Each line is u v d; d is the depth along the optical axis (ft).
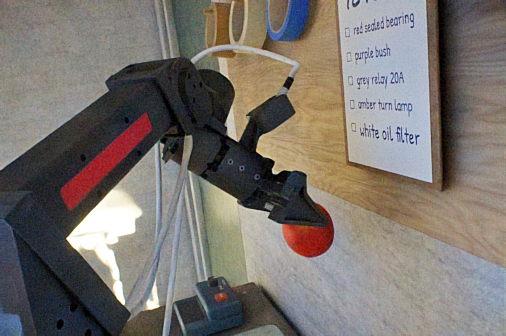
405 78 1.435
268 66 2.705
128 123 1.240
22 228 0.841
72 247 0.939
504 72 1.167
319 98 2.160
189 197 7.035
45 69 6.423
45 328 0.889
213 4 2.985
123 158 1.218
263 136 3.014
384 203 1.797
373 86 1.607
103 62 6.650
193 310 3.426
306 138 2.380
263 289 3.919
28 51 6.322
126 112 1.238
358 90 1.703
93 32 6.546
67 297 0.944
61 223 1.007
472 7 1.225
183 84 1.459
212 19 3.143
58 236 0.910
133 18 6.687
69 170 1.035
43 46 6.371
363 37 1.615
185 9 5.546
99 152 1.129
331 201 2.380
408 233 1.790
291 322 3.361
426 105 1.365
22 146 6.482
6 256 0.848
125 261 7.203
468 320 1.555
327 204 2.431
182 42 6.144
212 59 4.760
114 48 6.668
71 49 6.489
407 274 1.847
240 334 3.089
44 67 6.415
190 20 5.398
